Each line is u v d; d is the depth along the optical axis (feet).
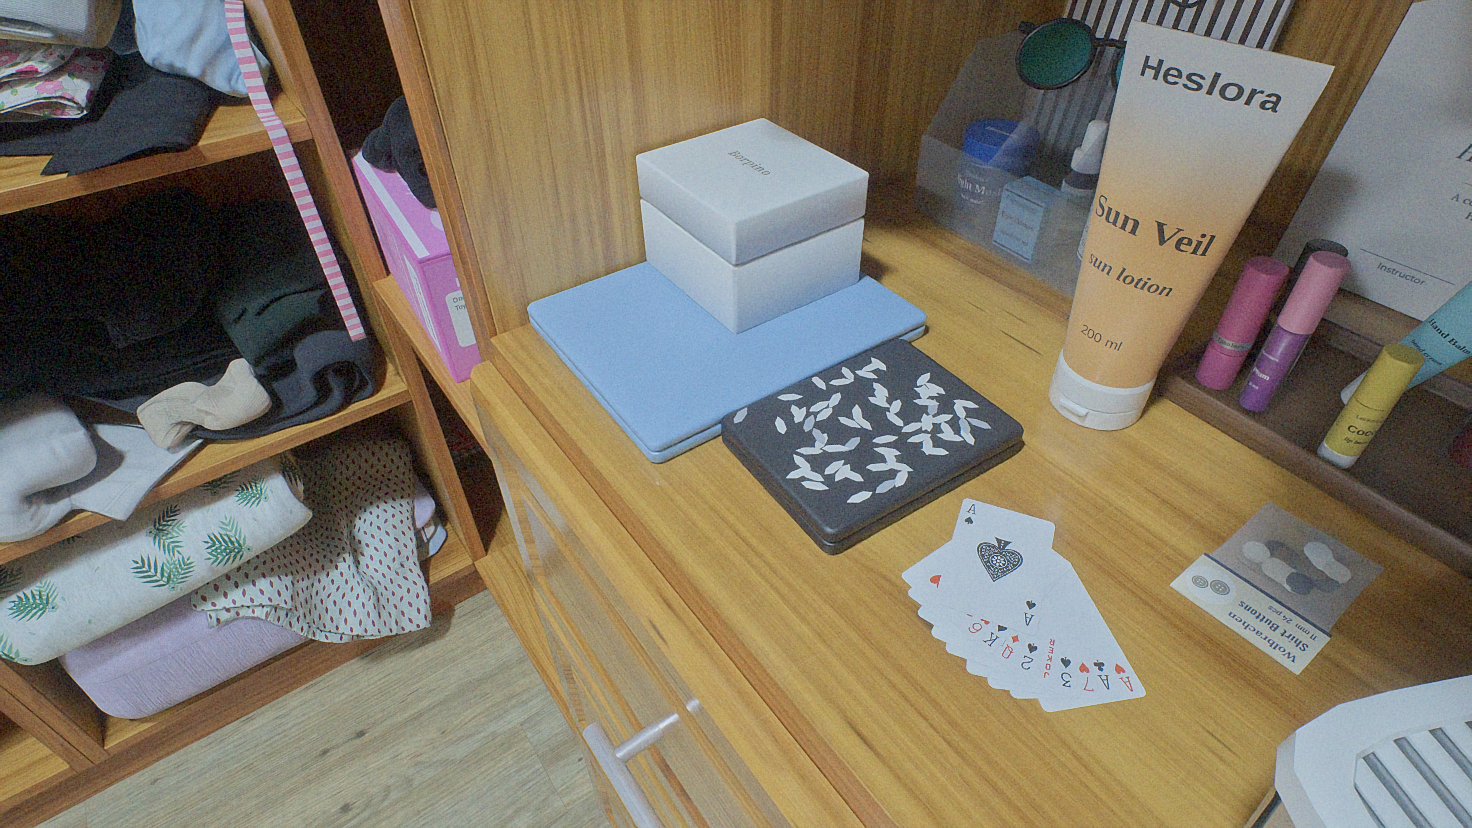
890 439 1.343
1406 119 1.595
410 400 3.485
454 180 1.462
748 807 1.232
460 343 2.481
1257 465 1.363
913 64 1.993
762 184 1.529
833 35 1.798
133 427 3.190
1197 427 1.437
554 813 3.503
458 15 1.319
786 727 1.121
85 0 2.359
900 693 1.065
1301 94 1.028
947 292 1.778
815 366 1.507
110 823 3.510
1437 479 1.313
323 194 3.070
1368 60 1.713
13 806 3.390
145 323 2.981
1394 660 1.086
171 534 3.117
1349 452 1.309
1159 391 1.498
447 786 3.601
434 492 4.387
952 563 1.210
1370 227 1.687
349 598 3.739
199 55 2.578
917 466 1.295
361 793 3.585
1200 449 1.395
